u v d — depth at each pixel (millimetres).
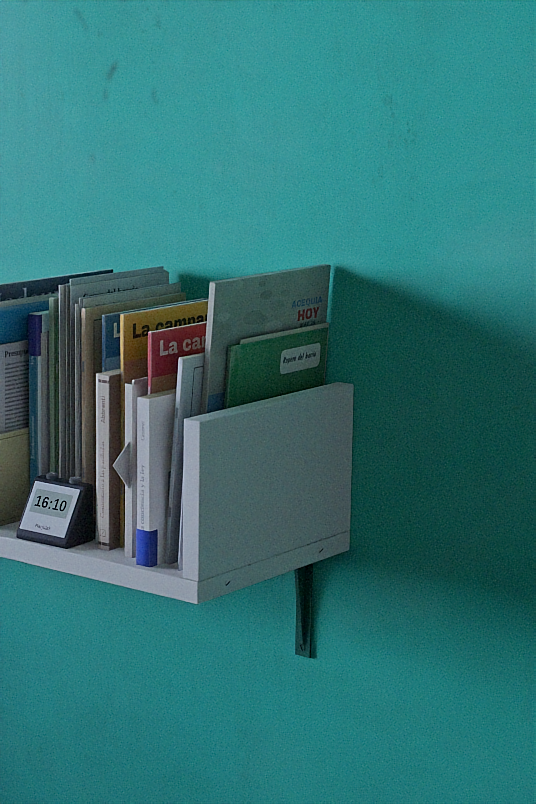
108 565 1761
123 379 1773
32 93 2046
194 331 1777
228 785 2022
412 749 1877
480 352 1769
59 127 2031
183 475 1695
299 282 1812
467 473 1795
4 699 2202
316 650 1929
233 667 1995
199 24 1904
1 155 2085
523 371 1745
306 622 1926
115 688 2097
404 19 1766
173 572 1730
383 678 1885
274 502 1776
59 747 2161
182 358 1711
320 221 1852
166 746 2066
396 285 1812
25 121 2058
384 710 1890
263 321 1780
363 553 1878
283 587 1942
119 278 1904
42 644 2153
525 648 1785
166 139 1949
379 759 1902
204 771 2039
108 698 2106
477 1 1720
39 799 2191
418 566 1842
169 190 1956
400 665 1871
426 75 1761
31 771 2192
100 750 2124
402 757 1885
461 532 1808
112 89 1981
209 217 1931
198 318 1847
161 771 2075
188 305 1833
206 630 2010
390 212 1804
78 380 1851
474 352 1772
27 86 2049
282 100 1858
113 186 1999
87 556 1776
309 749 1952
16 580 2163
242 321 1754
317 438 1818
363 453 1861
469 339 1774
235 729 2005
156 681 2061
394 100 1785
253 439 1739
